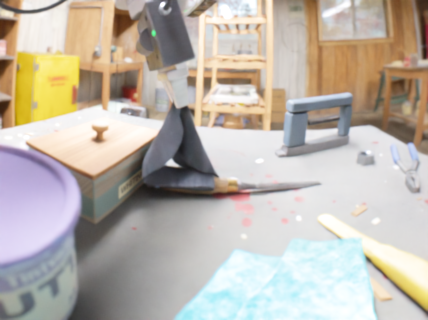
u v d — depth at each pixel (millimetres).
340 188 190
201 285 87
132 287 84
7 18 1639
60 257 62
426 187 106
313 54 3289
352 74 2979
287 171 272
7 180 96
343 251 79
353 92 2901
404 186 132
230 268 96
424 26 2548
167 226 170
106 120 344
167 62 228
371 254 63
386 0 3000
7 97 1554
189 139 252
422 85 1278
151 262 115
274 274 76
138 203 210
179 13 250
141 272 102
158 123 540
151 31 246
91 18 2647
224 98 1440
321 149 321
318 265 78
